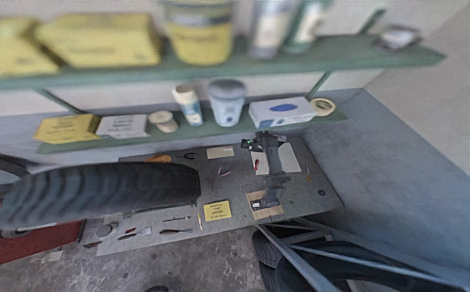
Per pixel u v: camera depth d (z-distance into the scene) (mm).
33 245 1100
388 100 607
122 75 260
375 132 682
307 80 586
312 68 316
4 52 212
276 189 669
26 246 1062
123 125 509
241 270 1350
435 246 559
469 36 399
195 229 826
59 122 489
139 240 787
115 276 1290
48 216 323
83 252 1375
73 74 250
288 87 609
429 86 489
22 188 368
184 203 902
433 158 515
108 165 410
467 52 407
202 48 254
